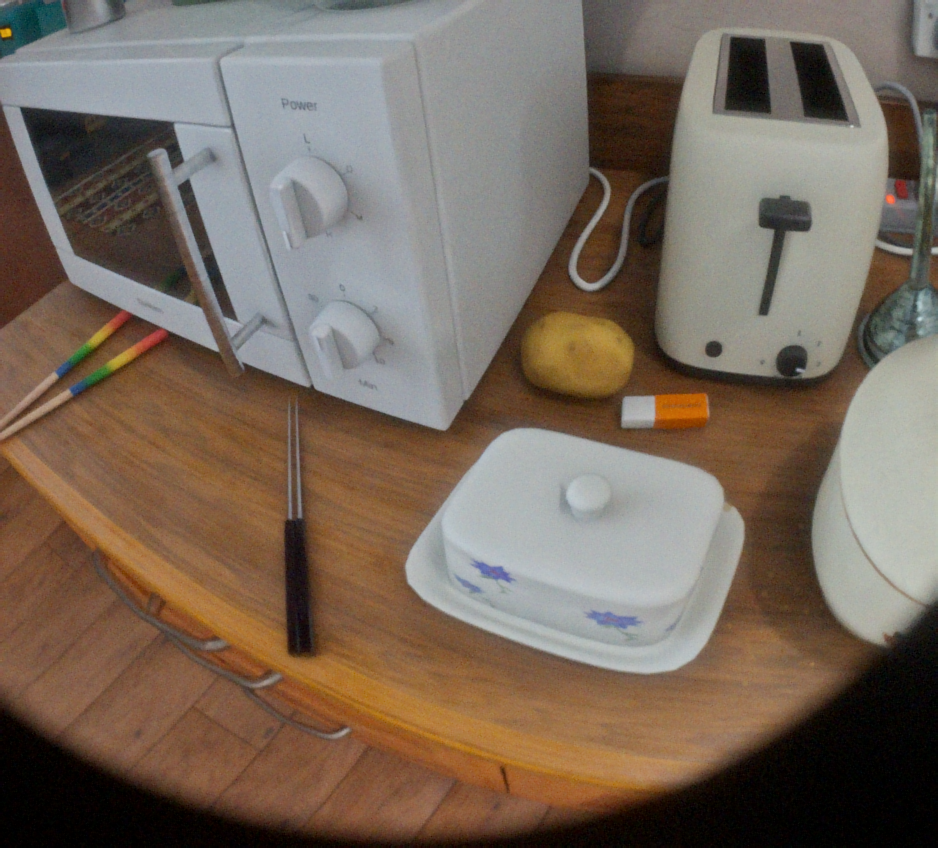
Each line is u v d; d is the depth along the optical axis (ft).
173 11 1.698
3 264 2.626
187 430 1.426
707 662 0.694
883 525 0.552
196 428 1.432
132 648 2.990
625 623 0.725
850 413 0.776
